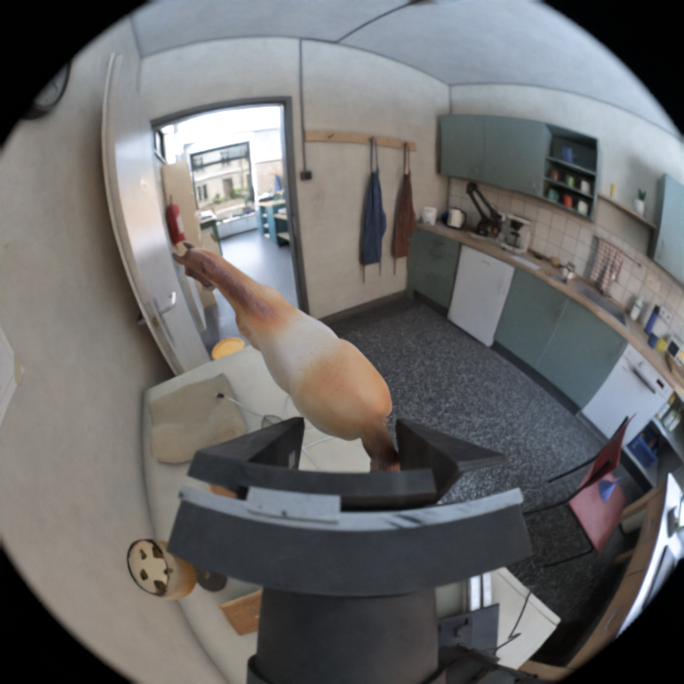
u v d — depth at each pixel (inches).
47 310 7.26
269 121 159.64
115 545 6.06
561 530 27.68
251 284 5.61
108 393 15.20
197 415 21.42
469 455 2.60
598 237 39.61
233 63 23.05
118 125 8.40
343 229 74.81
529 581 20.97
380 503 2.11
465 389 67.01
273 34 18.73
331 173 60.70
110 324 19.08
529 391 63.56
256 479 2.07
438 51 25.97
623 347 31.48
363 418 4.97
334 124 50.19
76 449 7.60
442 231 76.14
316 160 55.85
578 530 25.07
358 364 5.19
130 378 21.39
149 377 27.79
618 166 18.22
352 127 53.06
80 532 3.79
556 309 50.26
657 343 23.17
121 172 13.11
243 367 27.64
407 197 73.65
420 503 2.17
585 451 41.85
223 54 19.07
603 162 22.87
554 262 56.40
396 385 69.87
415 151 68.00
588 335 42.19
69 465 6.12
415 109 55.50
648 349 23.95
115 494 9.68
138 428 18.98
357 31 20.90
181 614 5.88
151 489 14.67
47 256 6.67
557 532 27.80
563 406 56.44
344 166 61.05
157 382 30.43
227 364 28.07
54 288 8.19
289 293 115.91
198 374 26.72
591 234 41.74
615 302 41.28
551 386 60.00
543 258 63.66
